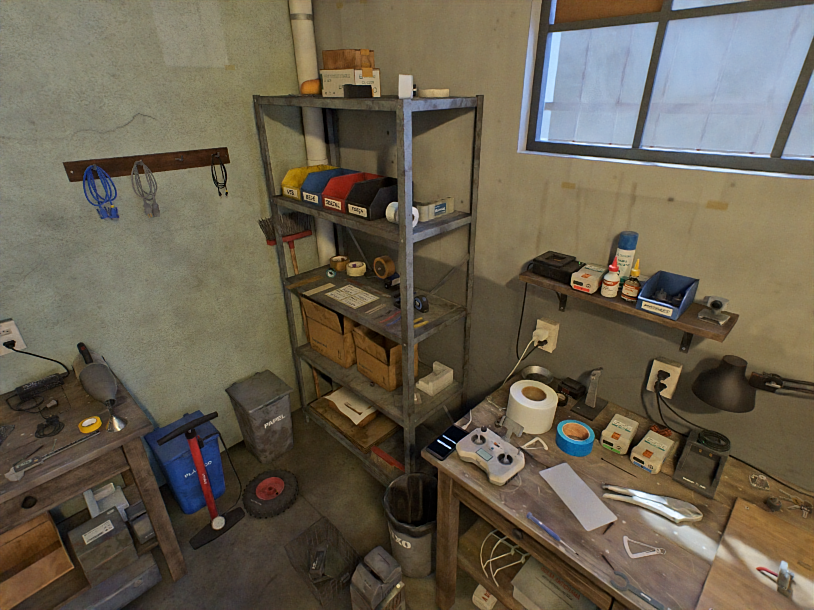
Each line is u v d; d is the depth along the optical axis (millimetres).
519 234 1655
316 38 2085
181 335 2120
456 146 1726
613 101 2659
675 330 1379
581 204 1454
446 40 1608
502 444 1360
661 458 1308
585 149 1442
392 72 1831
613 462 1354
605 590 1045
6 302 1632
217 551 1967
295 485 2198
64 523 1885
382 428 2398
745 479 1300
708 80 2325
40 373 1771
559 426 1422
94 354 1764
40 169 1587
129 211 1813
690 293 1246
